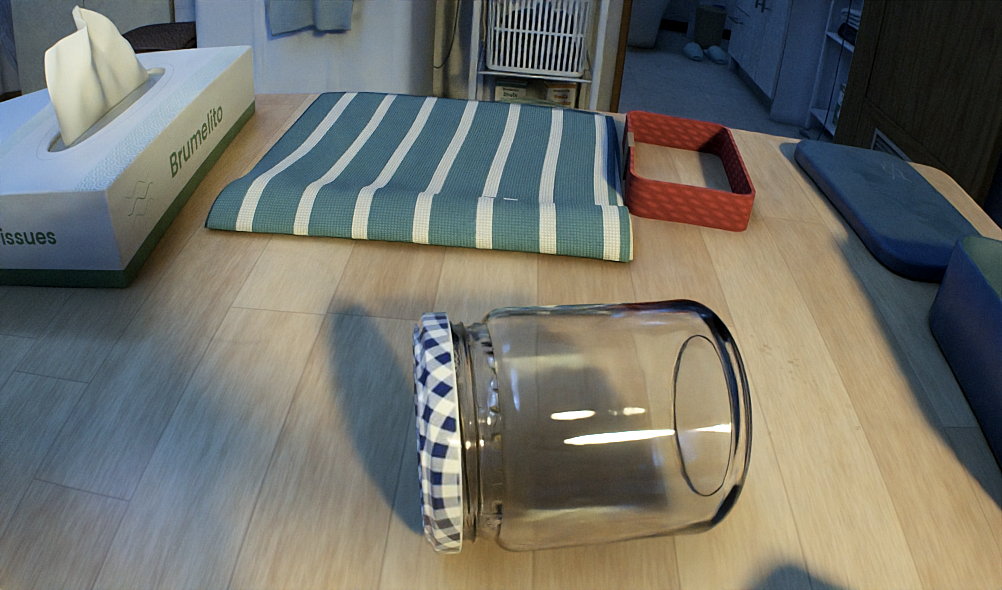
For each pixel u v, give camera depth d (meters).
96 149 0.299
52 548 0.182
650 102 2.743
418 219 0.338
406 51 1.641
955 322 0.289
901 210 0.404
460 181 0.393
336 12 1.509
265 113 0.479
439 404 0.166
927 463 0.243
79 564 0.180
